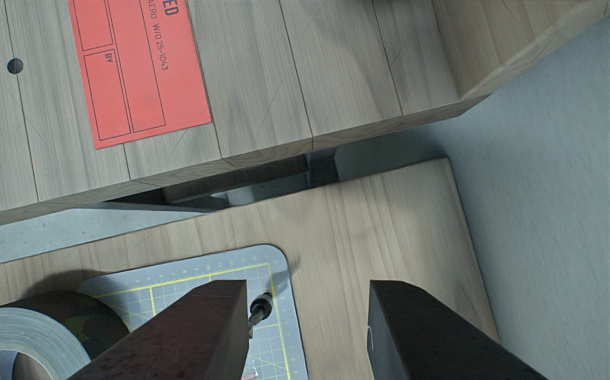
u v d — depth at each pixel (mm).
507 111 198
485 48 137
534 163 186
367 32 171
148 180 175
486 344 75
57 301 249
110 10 173
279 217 283
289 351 271
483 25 134
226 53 171
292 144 172
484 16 133
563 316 192
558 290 191
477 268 278
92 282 277
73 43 172
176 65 170
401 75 169
